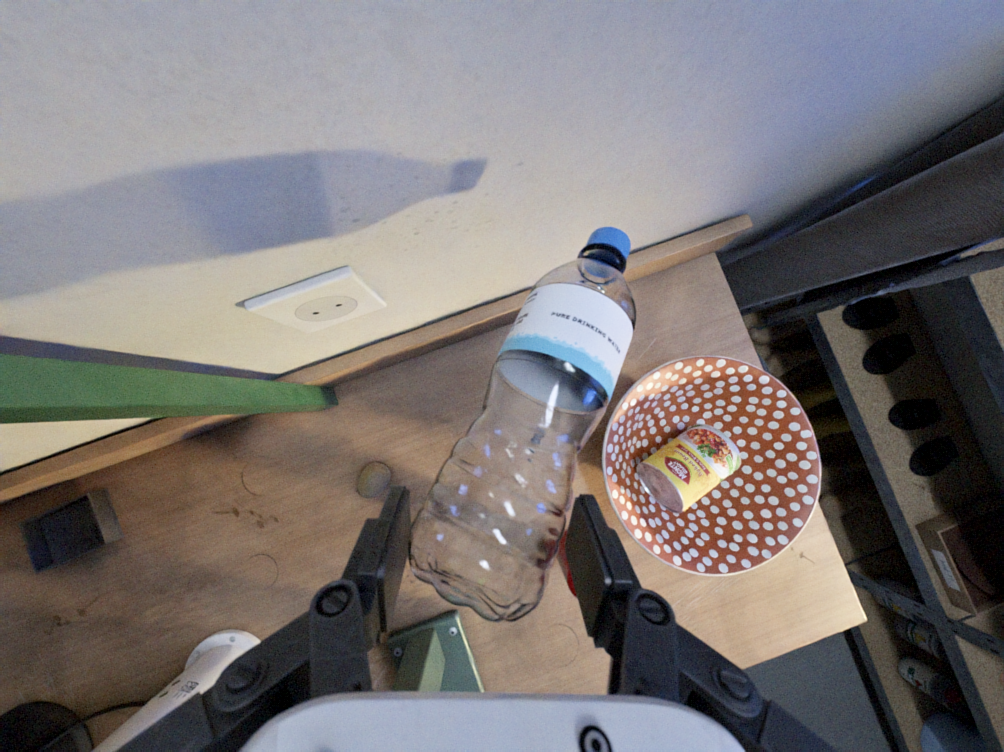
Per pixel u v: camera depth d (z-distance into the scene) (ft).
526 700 0.222
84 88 0.337
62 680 1.621
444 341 1.600
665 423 1.619
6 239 0.460
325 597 0.302
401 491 0.414
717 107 0.723
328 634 0.269
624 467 1.486
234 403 1.020
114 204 0.466
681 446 1.419
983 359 2.300
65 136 0.370
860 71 0.777
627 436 1.503
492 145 0.605
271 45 0.356
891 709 4.025
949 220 1.266
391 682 1.621
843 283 2.120
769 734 0.251
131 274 0.603
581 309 0.498
